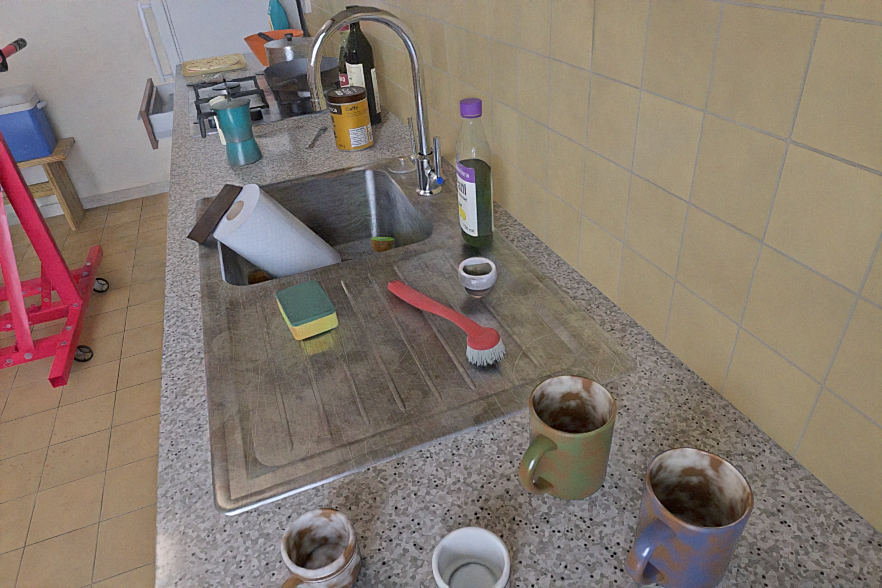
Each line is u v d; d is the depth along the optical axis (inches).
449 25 43.29
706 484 19.14
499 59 37.15
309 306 31.89
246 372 29.64
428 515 21.66
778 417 22.71
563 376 22.03
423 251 38.60
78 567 59.41
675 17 22.26
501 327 31.21
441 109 49.79
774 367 22.25
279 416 26.82
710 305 24.76
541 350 29.38
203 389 28.54
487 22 37.33
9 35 117.74
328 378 28.79
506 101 37.82
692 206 24.20
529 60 33.63
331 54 89.80
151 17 125.63
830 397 20.14
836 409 20.03
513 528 20.94
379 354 29.92
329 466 23.82
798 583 18.42
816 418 20.95
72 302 93.72
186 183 52.15
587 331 29.98
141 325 96.08
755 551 19.46
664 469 19.07
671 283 26.86
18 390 84.21
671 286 26.91
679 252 25.75
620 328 30.13
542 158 35.32
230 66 92.45
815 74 17.54
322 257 45.17
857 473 19.85
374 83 59.99
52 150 122.04
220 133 59.90
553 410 22.89
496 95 38.97
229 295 35.49
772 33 18.53
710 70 21.36
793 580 18.52
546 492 21.25
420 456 24.05
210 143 61.42
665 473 19.23
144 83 131.54
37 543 62.14
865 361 18.49
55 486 68.65
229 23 100.99
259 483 23.36
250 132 54.42
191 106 74.33
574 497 21.49
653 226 27.00
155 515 64.27
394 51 58.18
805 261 19.68
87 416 78.54
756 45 19.22
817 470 21.51
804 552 19.27
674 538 16.93
